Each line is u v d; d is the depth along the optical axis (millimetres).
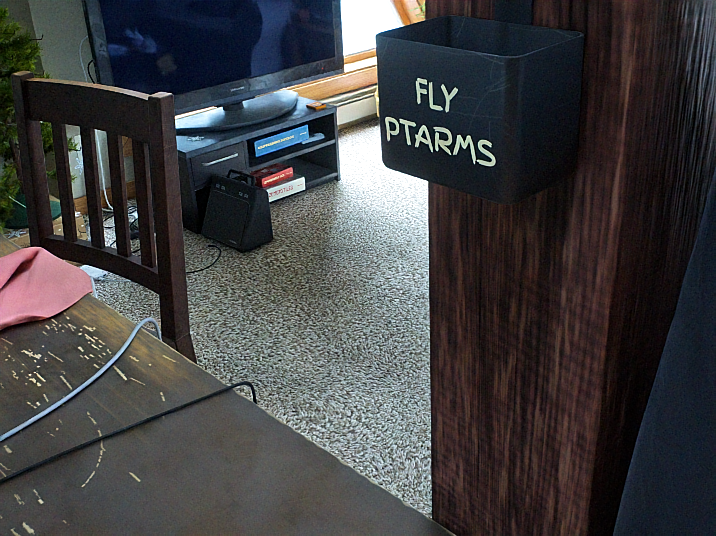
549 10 414
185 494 687
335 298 2826
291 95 3776
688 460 437
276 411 2271
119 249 1527
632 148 414
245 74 3559
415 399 2287
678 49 415
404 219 3393
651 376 526
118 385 836
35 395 827
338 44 3832
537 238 473
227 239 3214
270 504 671
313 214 3489
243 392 2359
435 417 608
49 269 1040
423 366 2430
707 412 423
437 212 528
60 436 765
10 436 769
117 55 3158
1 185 2838
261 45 3563
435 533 634
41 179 1587
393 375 2397
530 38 425
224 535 643
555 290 477
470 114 395
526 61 371
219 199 3252
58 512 675
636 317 481
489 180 401
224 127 3410
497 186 399
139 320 2760
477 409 568
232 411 787
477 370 554
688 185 474
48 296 1011
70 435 766
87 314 971
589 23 400
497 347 531
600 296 454
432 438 620
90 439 759
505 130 383
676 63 418
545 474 539
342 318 2703
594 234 442
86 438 761
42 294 1013
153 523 658
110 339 917
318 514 658
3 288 1019
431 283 558
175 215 1385
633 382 508
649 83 405
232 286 2944
